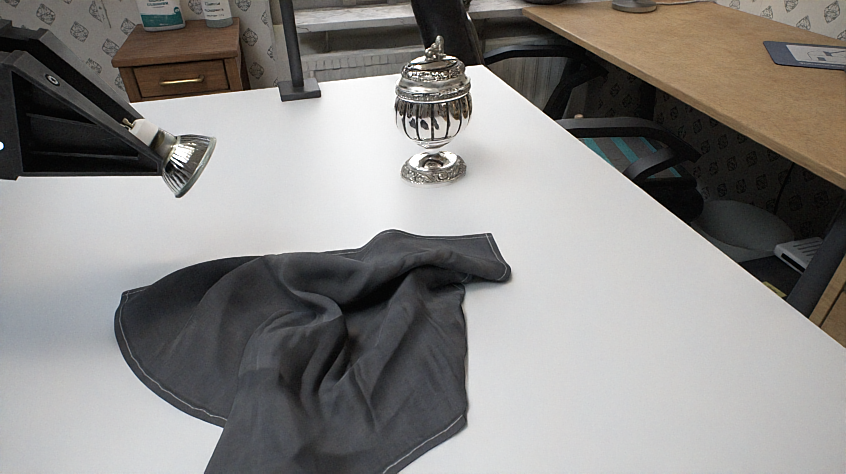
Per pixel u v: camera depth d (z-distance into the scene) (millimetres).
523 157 628
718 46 1275
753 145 1663
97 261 471
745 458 309
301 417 307
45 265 467
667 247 478
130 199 558
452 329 379
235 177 595
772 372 361
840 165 774
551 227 507
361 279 384
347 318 406
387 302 408
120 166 336
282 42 1633
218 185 581
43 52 315
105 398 349
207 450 317
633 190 562
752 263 1195
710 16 1520
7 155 293
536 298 424
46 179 596
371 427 321
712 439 319
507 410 338
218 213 534
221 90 1316
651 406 339
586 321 403
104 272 458
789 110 946
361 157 632
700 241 485
